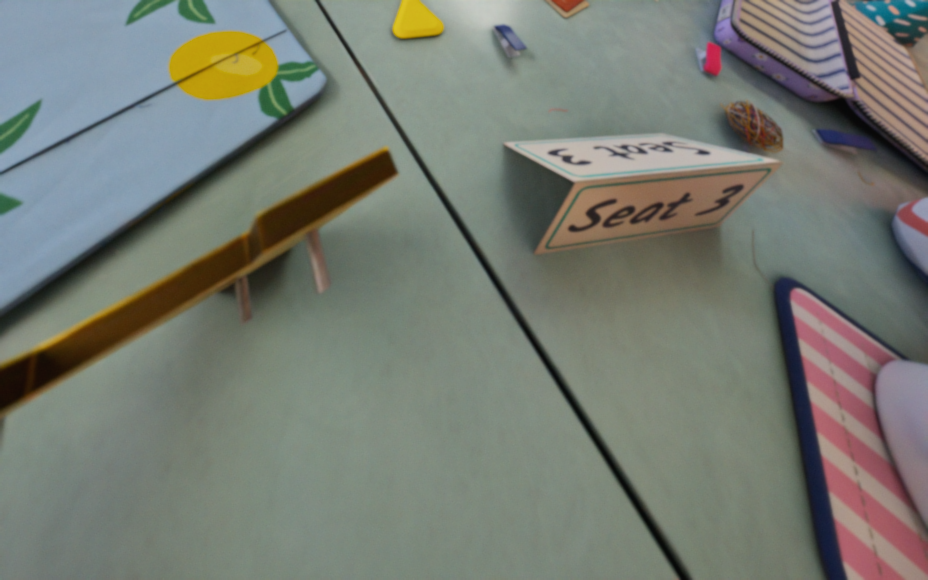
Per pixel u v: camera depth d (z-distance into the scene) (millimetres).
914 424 109
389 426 97
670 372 118
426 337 111
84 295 102
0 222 102
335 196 54
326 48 183
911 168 211
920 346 140
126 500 81
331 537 83
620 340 121
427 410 100
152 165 121
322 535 83
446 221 136
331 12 202
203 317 104
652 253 144
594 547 90
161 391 93
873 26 309
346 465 91
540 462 98
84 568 74
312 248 69
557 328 120
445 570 83
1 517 76
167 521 80
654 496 98
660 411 110
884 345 134
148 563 76
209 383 95
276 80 154
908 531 100
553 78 202
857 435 113
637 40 243
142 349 97
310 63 166
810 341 129
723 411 114
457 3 231
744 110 197
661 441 106
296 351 103
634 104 200
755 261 151
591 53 224
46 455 83
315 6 203
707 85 225
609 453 103
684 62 237
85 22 153
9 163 112
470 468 94
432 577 82
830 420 115
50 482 80
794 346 127
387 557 82
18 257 98
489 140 165
